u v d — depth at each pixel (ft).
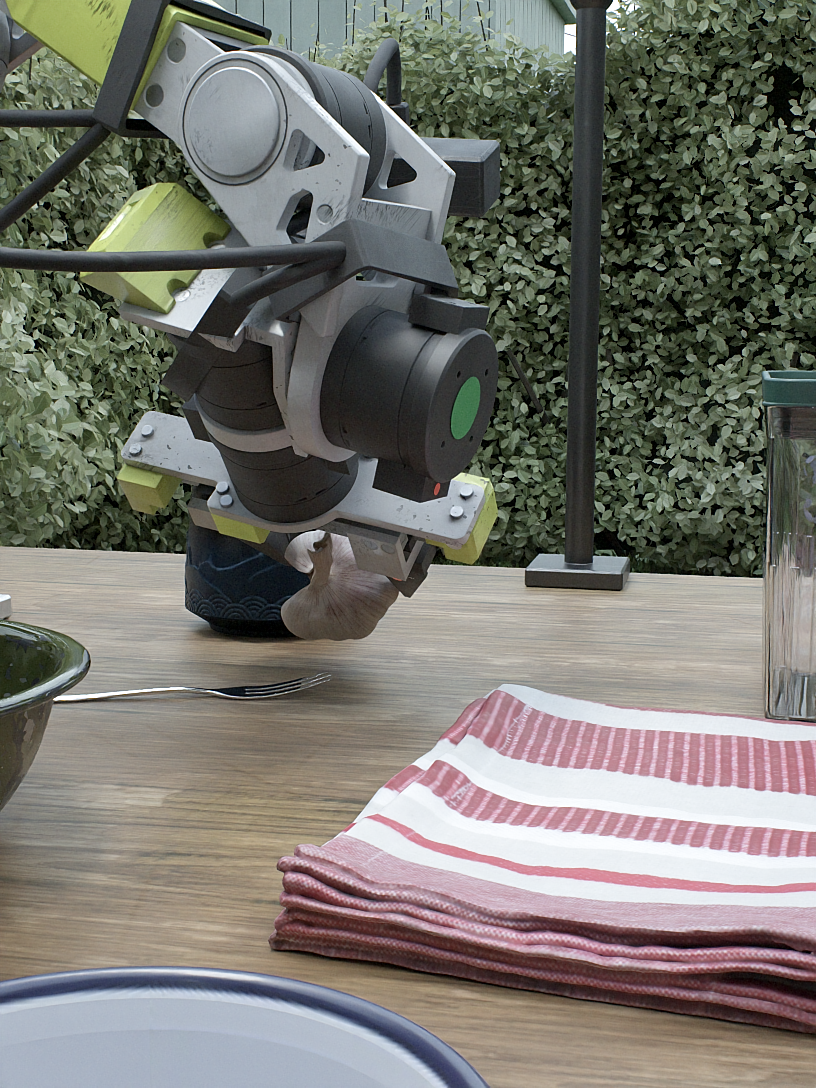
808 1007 1.159
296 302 1.712
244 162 1.735
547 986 1.231
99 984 0.652
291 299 1.716
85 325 15.961
